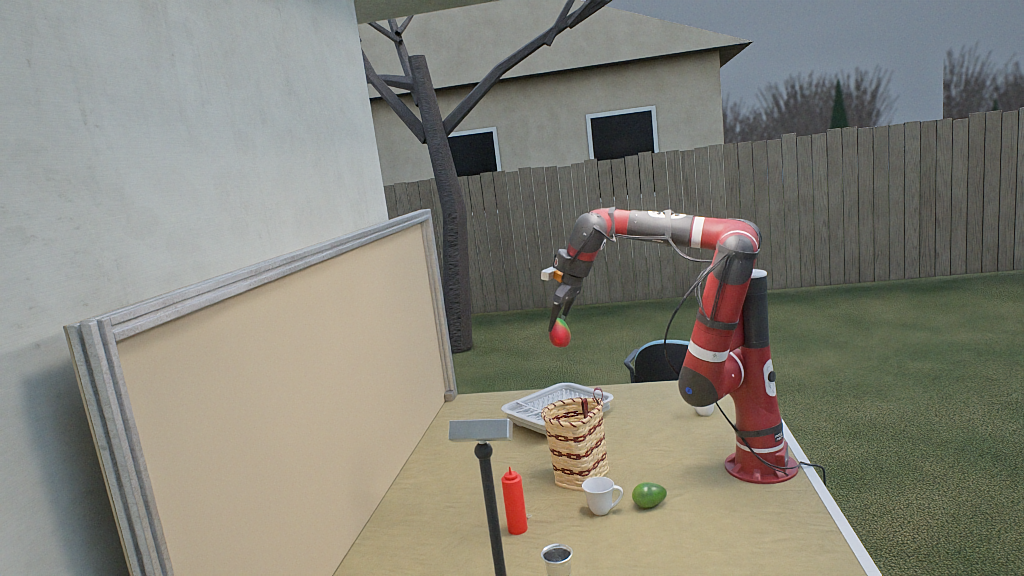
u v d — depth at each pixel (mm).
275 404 1492
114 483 1000
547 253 7250
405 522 1900
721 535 1654
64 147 1066
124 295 1165
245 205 1559
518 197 7165
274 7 1773
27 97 1007
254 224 1590
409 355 2439
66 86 1080
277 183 1711
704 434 2226
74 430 1040
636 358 3163
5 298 945
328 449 1730
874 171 6529
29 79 1013
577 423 1888
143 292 1211
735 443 2134
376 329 2138
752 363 1862
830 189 6632
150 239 1240
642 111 9473
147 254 1229
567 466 1949
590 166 6967
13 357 949
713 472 1968
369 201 2314
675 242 1839
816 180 6635
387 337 2230
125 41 1220
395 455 2207
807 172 6632
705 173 6794
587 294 7279
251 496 1368
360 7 3313
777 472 1881
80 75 1111
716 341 1709
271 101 1716
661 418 2398
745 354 1873
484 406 2732
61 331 1032
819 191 6653
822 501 1747
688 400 1818
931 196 6496
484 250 7359
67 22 1093
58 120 1059
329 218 1992
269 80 1715
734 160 6720
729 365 1841
